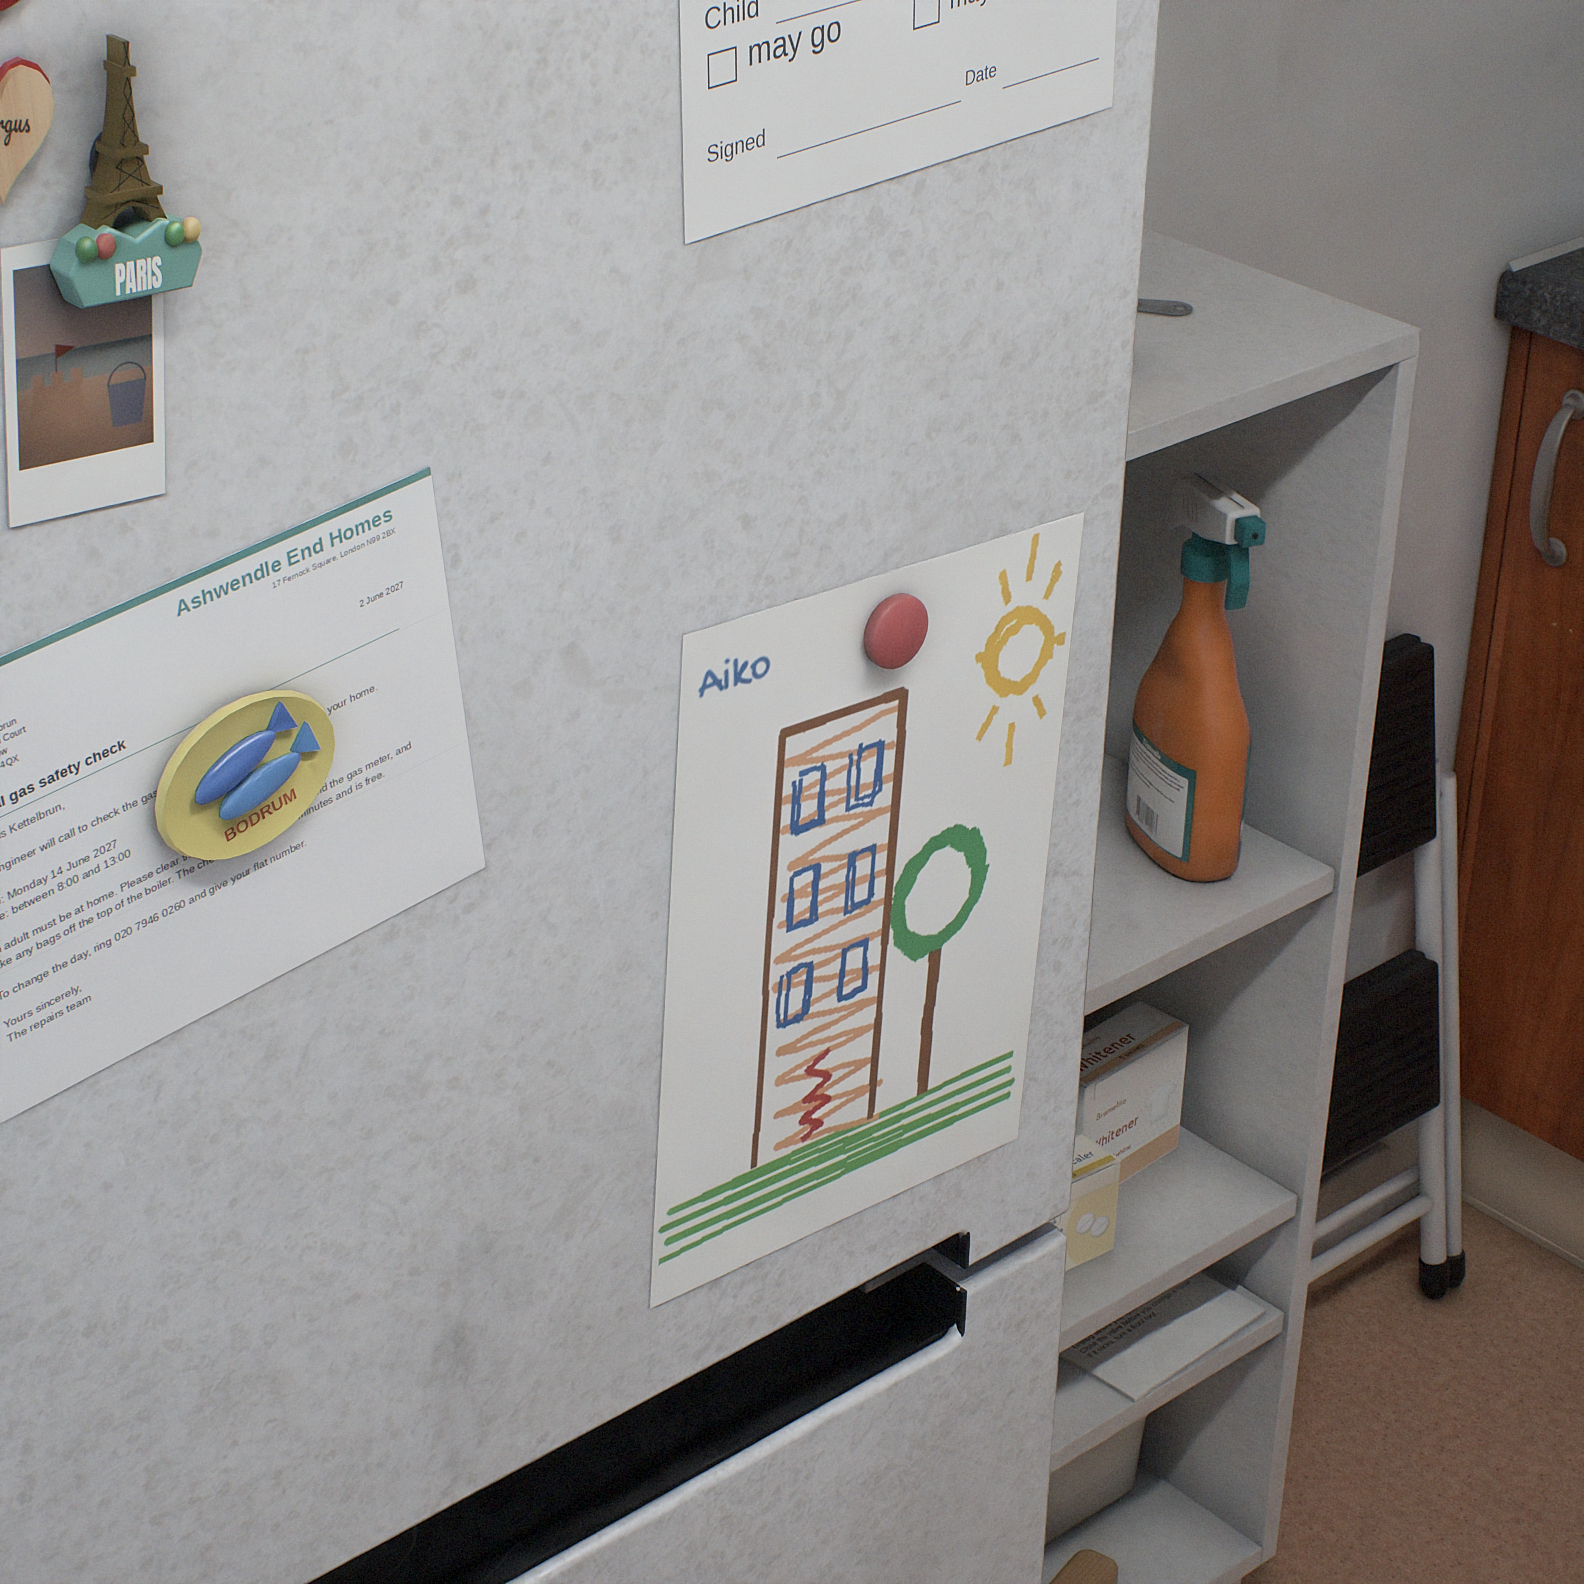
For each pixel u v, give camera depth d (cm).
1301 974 233.0
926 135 120.2
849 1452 148.5
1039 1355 155.9
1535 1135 291.3
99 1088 111.0
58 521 101.4
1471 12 247.2
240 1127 116.0
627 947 126.0
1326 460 216.4
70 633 103.2
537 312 111.1
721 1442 147.5
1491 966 289.0
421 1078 121.2
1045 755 138.8
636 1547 140.5
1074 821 142.0
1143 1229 236.2
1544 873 281.2
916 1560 155.5
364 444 108.3
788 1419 146.0
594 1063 127.2
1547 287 259.6
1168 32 225.4
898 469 126.1
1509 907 285.3
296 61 100.9
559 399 113.2
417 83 104.3
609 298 113.0
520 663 116.7
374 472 109.0
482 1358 129.3
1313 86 238.0
